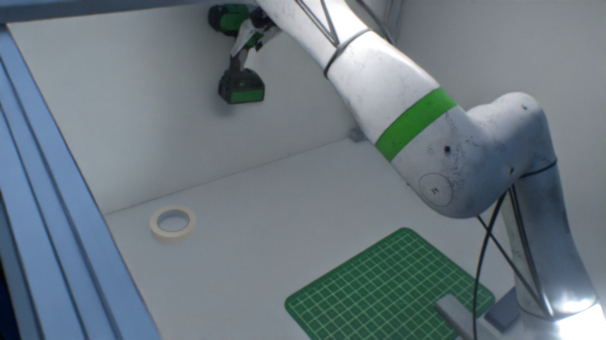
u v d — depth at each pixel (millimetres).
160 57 1054
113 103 1052
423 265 1197
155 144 1180
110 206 1209
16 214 233
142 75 1054
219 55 1140
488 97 1222
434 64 1336
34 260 212
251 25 957
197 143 1256
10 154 267
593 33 979
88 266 214
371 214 1330
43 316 191
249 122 1322
